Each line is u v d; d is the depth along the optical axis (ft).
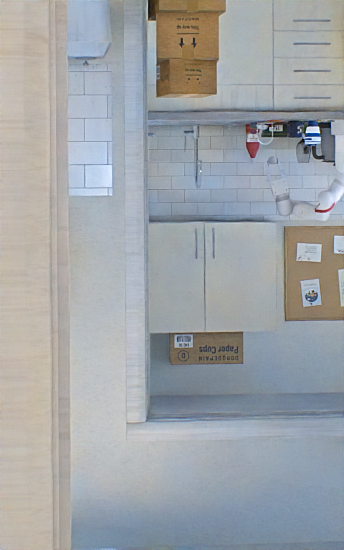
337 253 30.276
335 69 28.390
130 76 17.159
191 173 30.039
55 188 4.973
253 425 17.292
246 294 29.131
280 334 30.225
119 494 17.201
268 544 17.291
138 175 17.173
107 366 17.188
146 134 17.366
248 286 29.134
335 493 17.427
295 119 28.214
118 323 17.199
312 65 28.350
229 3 28.208
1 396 4.906
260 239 29.155
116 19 17.197
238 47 28.223
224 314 29.092
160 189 29.983
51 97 4.972
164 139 29.990
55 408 4.973
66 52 5.128
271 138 30.184
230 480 17.316
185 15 22.790
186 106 28.135
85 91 17.139
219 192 30.090
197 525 17.282
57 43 5.125
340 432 17.379
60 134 5.126
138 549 17.097
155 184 29.973
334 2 28.388
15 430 4.911
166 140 29.993
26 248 4.915
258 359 30.184
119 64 17.200
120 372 17.201
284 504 17.373
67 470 5.129
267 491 17.355
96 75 17.150
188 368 30.057
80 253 17.160
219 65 28.191
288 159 30.216
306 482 17.396
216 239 29.078
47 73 4.939
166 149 29.993
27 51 4.917
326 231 30.256
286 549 17.044
